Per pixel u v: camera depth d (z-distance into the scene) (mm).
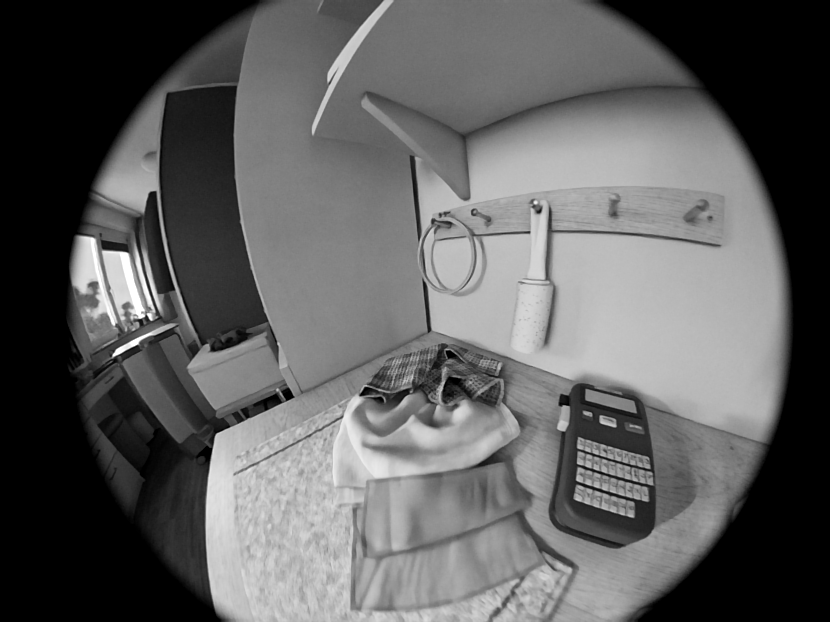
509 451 192
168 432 441
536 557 83
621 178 146
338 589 66
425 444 196
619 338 212
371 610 54
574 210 198
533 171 225
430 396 278
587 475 110
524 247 284
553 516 107
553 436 197
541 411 238
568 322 268
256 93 130
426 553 101
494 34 69
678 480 81
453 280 426
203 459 623
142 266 1033
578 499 96
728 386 85
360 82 127
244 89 113
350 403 263
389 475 158
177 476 460
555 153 191
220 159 556
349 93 141
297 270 277
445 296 464
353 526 114
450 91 158
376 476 162
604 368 238
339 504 142
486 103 180
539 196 224
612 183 157
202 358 545
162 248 477
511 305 339
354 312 371
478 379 298
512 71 114
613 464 110
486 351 410
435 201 383
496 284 348
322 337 334
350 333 374
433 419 235
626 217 153
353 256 342
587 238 209
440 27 66
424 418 240
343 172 282
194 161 453
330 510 134
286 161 212
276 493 140
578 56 68
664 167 100
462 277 404
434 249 437
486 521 117
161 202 396
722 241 74
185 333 1731
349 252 335
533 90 139
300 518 121
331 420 253
